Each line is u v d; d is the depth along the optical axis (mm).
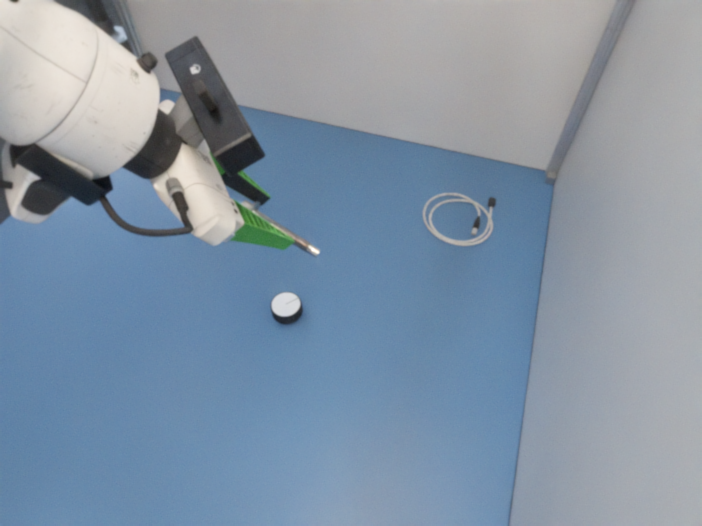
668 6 517
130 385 693
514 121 918
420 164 991
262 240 431
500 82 869
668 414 288
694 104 376
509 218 895
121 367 710
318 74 987
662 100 453
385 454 632
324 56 951
